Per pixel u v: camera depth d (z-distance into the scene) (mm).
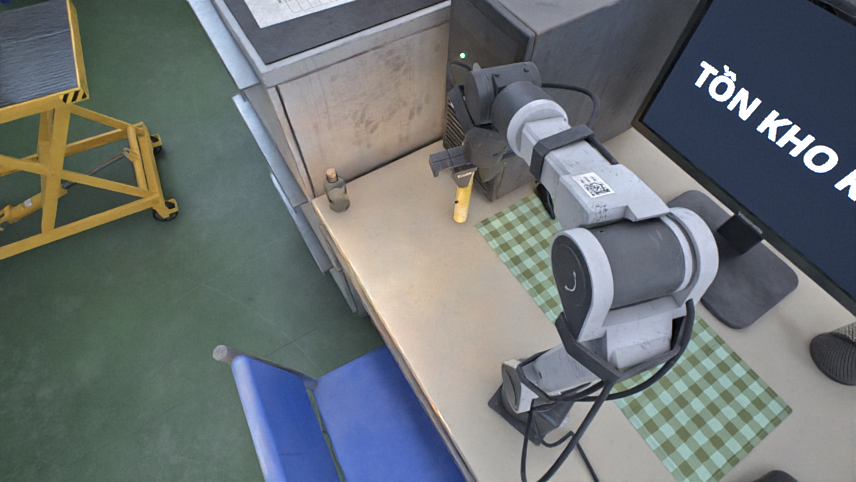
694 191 835
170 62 2149
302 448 632
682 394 655
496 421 633
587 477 598
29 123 1928
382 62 705
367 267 759
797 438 626
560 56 584
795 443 623
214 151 1857
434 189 848
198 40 2240
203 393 1351
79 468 1243
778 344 697
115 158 1579
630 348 315
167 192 1744
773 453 616
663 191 852
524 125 396
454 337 697
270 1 685
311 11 673
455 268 760
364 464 843
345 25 657
